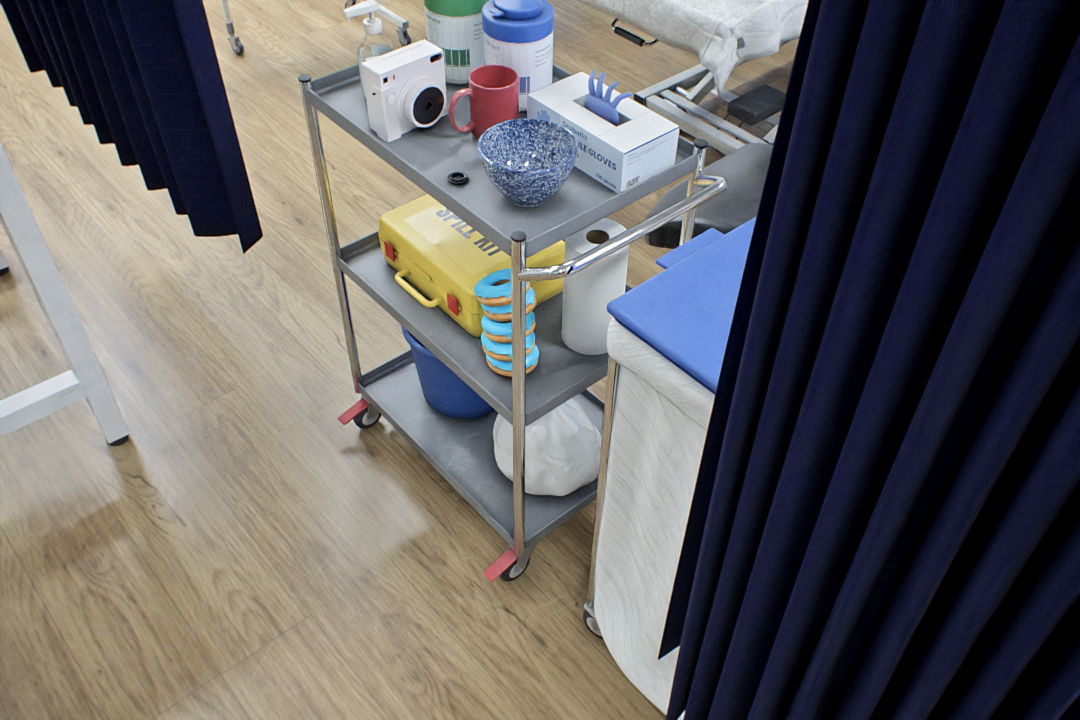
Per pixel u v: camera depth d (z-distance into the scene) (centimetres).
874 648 91.6
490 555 201.1
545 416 190.3
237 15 379.0
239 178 194.3
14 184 173.2
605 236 165.1
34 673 181.7
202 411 229.2
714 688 123.3
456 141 158.9
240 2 387.2
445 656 184.7
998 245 59.4
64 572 197.3
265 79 343.5
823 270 73.0
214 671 182.1
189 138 189.8
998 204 66.9
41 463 217.4
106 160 304.9
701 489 108.8
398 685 180.4
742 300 88.1
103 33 192.5
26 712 176.4
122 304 256.2
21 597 193.1
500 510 195.3
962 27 57.4
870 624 102.2
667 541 146.4
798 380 82.4
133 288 260.9
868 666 92.8
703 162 154.2
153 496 211.1
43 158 305.0
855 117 63.1
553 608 192.4
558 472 190.9
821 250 71.0
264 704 177.6
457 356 174.9
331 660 183.9
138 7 170.9
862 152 66.2
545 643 186.9
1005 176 63.6
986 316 63.8
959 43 58.3
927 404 69.3
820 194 67.6
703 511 113.1
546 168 148.9
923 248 63.8
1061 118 53.3
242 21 375.4
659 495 142.7
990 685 77.7
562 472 190.9
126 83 200.3
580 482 194.6
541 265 178.3
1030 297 70.6
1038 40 54.5
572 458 190.7
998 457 67.1
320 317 253.6
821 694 104.8
